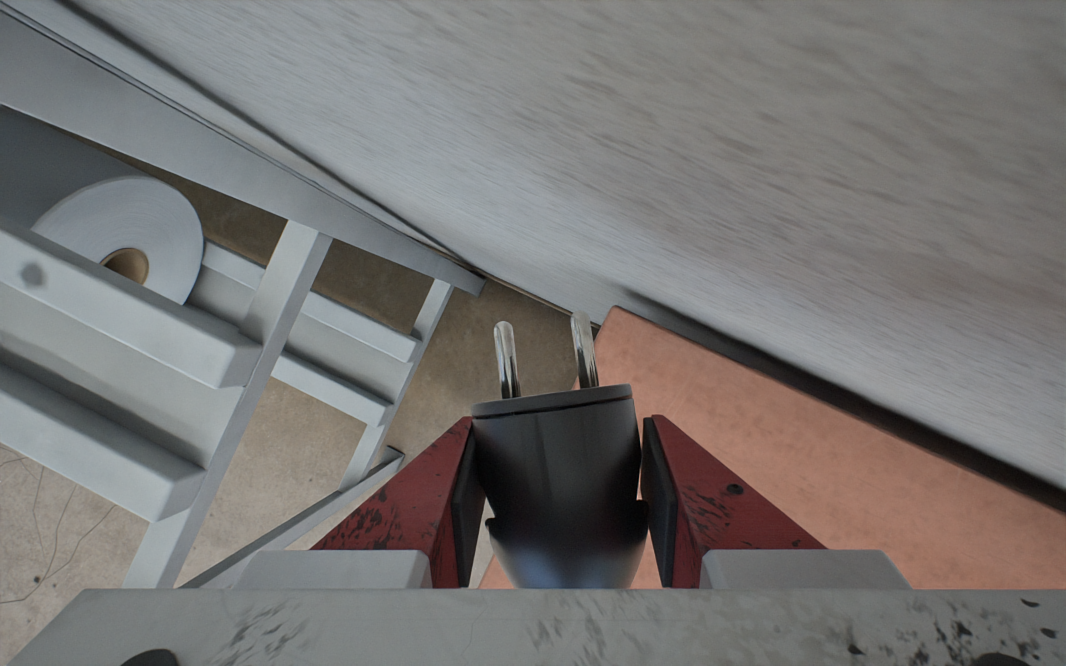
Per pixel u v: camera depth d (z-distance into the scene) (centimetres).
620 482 11.4
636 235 17.0
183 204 83.9
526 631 5.8
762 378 28.7
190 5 14.7
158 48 24.1
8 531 123.7
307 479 118.5
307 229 47.4
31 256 44.8
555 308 110.6
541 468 11.1
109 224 73.7
